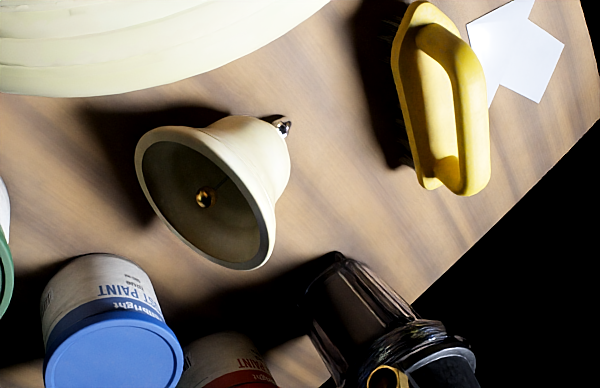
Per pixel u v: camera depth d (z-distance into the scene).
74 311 0.321
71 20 0.056
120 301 0.332
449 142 0.411
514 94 0.461
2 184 0.298
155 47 0.065
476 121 0.344
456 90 0.329
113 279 0.349
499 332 0.837
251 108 0.358
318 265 0.479
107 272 0.353
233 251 0.352
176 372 0.360
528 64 0.444
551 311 0.801
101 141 0.322
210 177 0.360
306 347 0.541
